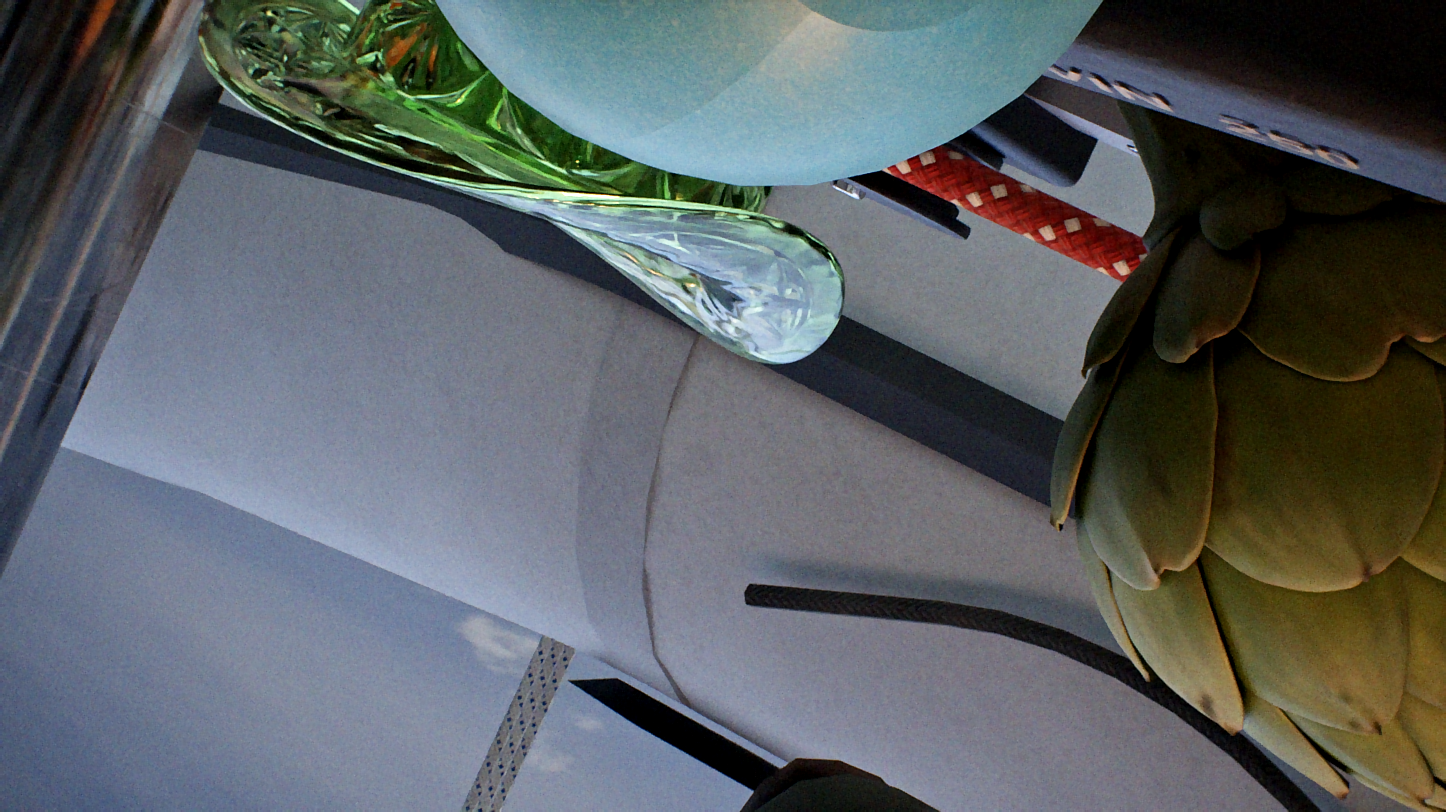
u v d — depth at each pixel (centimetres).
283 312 203.4
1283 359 50.0
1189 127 54.0
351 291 197.0
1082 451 52.4
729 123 25.9
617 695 199.7
